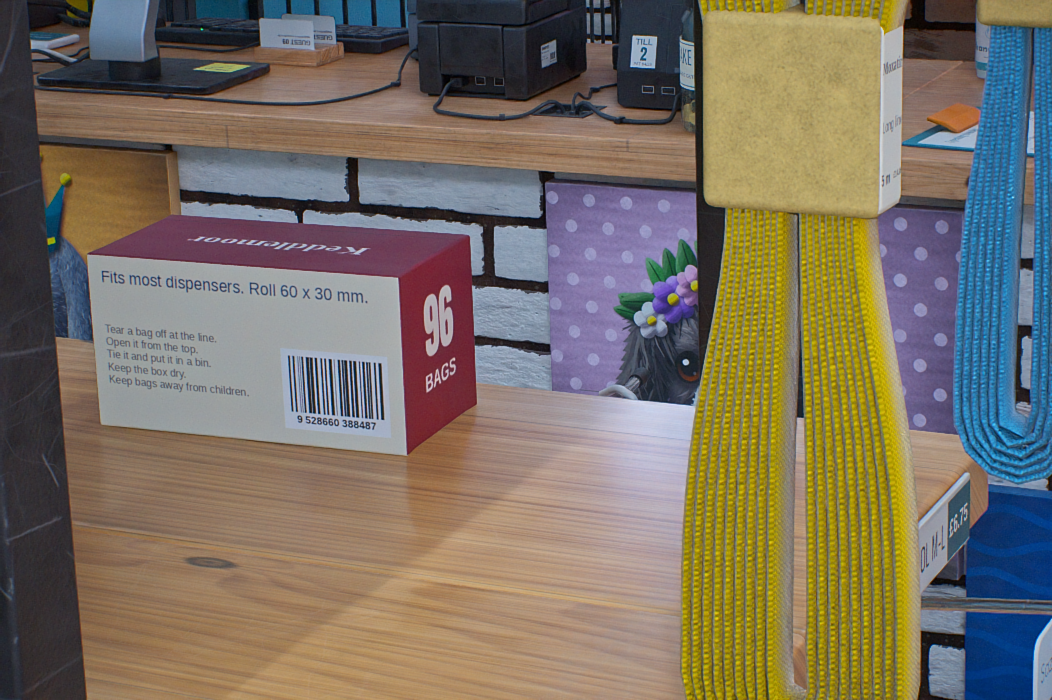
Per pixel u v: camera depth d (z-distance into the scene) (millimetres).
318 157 3358
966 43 5102
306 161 3367
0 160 558
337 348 951
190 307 970
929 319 3040
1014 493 3055
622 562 847
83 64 3643
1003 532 3072
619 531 874
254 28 3812
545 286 3274
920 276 3031
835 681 626
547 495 910
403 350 943
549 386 3304
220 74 3538
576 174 3209
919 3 5125
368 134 3275
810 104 591
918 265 3029
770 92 594
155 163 3435
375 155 3279
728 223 608
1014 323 804
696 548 633
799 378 3129
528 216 3252
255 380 968
